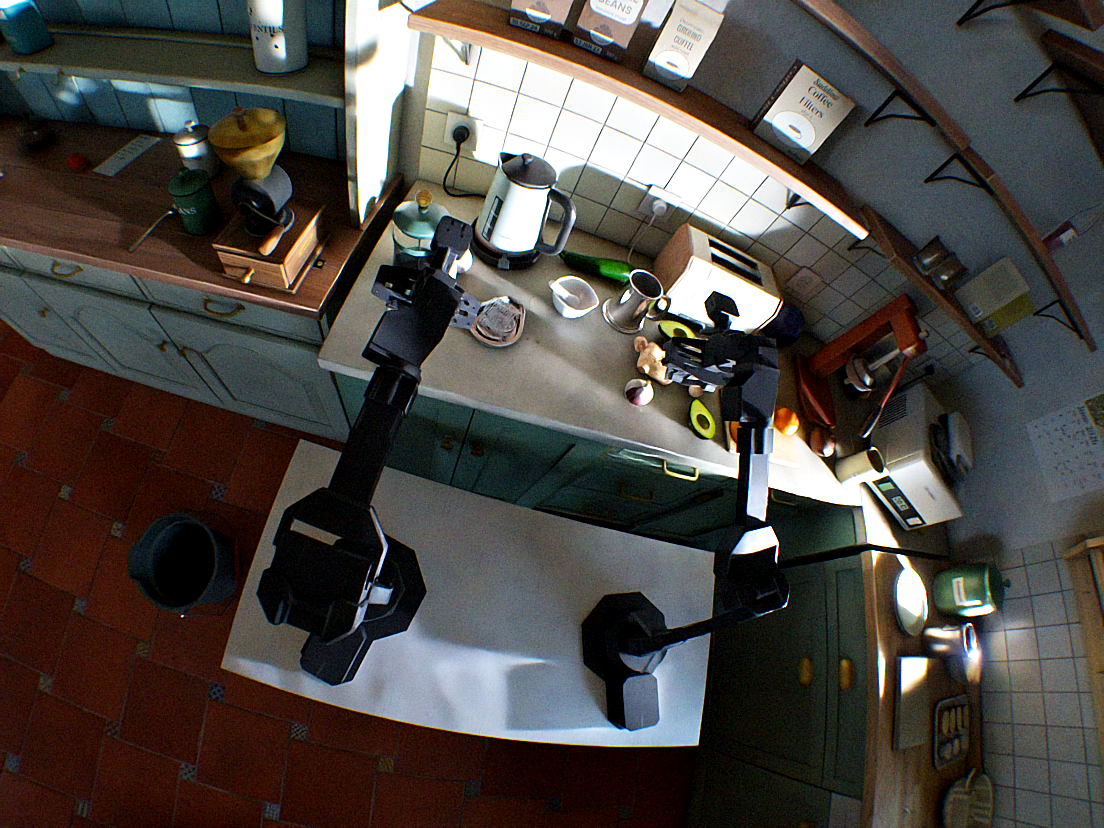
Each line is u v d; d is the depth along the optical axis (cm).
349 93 52.4
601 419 81.0
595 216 98.5
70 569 89.2
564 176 88.8
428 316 40.7
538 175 71.6
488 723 66.7
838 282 101.8
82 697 76.0
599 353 87.6
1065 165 50.4
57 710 70.3
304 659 56.6
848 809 70.3
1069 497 76.2
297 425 131.9
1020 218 50.9
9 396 95.2
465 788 112.0
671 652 84.0
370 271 76.6
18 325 85.3
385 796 102.5
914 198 74.1
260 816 85.0
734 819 101.9
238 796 85.2
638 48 61.4
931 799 68.7
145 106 64.0
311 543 32.0
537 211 77.0
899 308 82.8
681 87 58.6
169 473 117.1
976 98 48.8
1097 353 72.5
